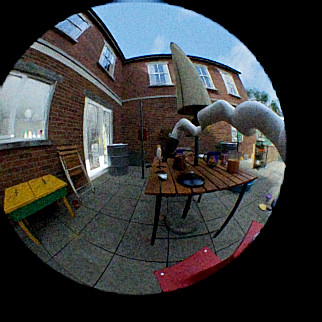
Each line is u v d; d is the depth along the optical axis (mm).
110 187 1613
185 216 665
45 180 615
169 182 411
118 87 3055
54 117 912
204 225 512
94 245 391
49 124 841
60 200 908
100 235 534
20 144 378
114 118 2928
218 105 205
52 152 920
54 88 757
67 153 1142
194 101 461
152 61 2878
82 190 1382
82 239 416
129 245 455
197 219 599
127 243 478
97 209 947
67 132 1206
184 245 365
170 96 2935
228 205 604
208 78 2314
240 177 256
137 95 3277
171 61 2650
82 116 1527
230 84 1912
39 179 586
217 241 228
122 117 3534
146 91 3166
